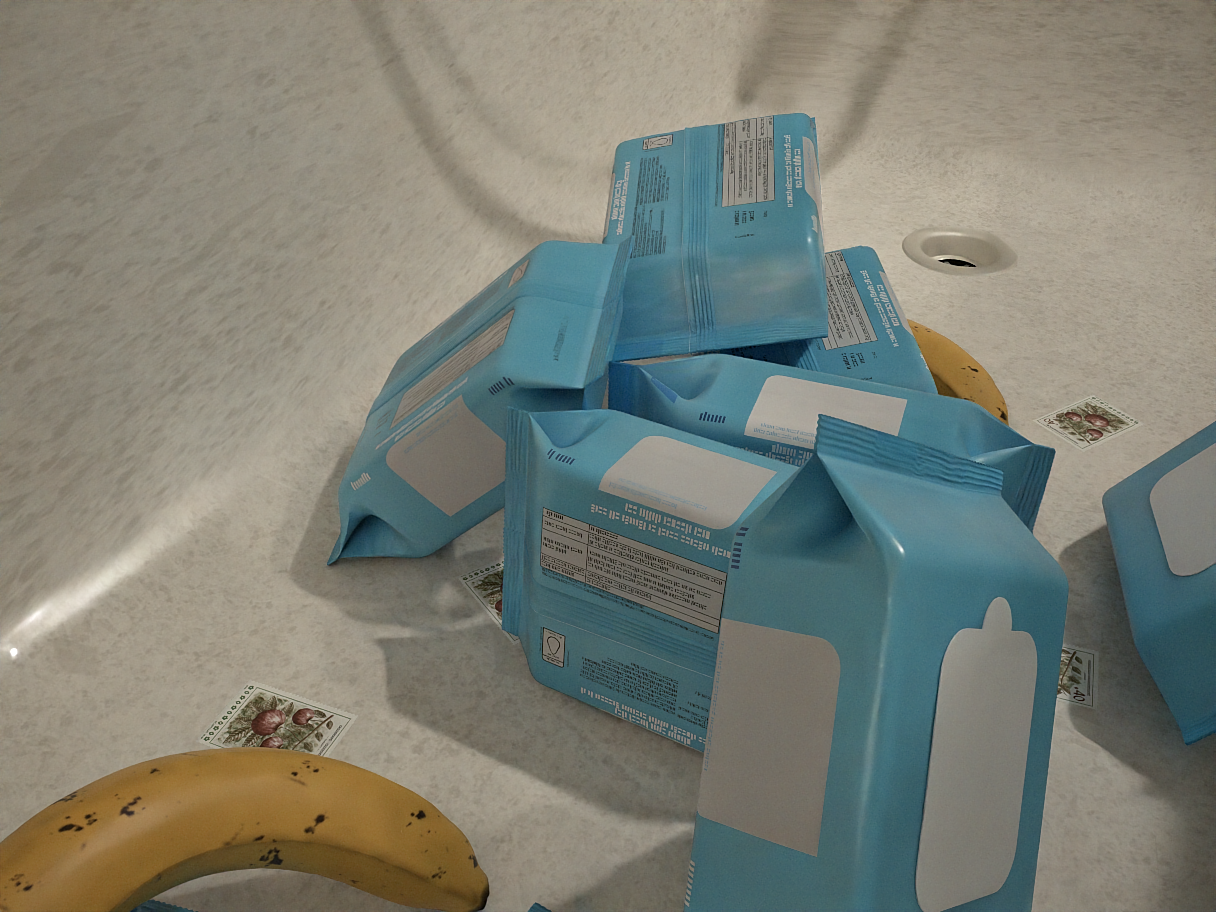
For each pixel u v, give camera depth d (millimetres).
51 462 442
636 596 376
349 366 570
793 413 402
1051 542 500
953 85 837
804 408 405
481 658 440
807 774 250
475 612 461
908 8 837
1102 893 359
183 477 490
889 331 511
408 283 609
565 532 380
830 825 245
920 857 254
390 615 459
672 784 392
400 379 487
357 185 570
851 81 867
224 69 487
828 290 536
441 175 626
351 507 459
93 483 457
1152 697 427
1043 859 369
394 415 460
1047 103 811
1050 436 567
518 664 438
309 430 541
